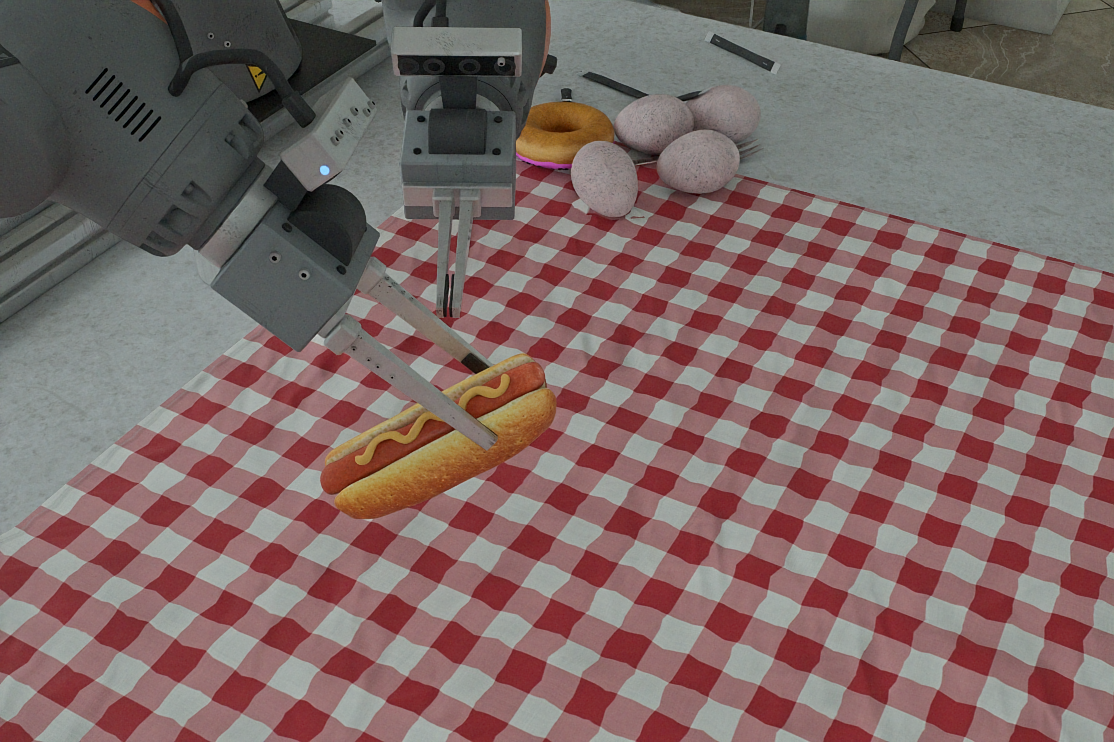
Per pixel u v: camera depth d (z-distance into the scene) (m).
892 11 2.988
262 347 1.066
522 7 1.017
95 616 0.848
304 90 1.319
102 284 1.135
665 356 1.058
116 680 0.809
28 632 0.838
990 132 1.345
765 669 0.817
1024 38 3.163
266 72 0.681
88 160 0.672
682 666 0.818
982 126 1.355
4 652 0.826
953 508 0.926
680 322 1.093
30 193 0.657
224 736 0.778
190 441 0.979
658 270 1.152
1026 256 1.170
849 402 1.015
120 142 0.671
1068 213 1.226
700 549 0.895
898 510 0.924
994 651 0.826
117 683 0.808
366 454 0.780
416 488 0.782
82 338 1.076
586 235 1.195
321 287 0.717
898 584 0.871
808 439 0.982
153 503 0.928
